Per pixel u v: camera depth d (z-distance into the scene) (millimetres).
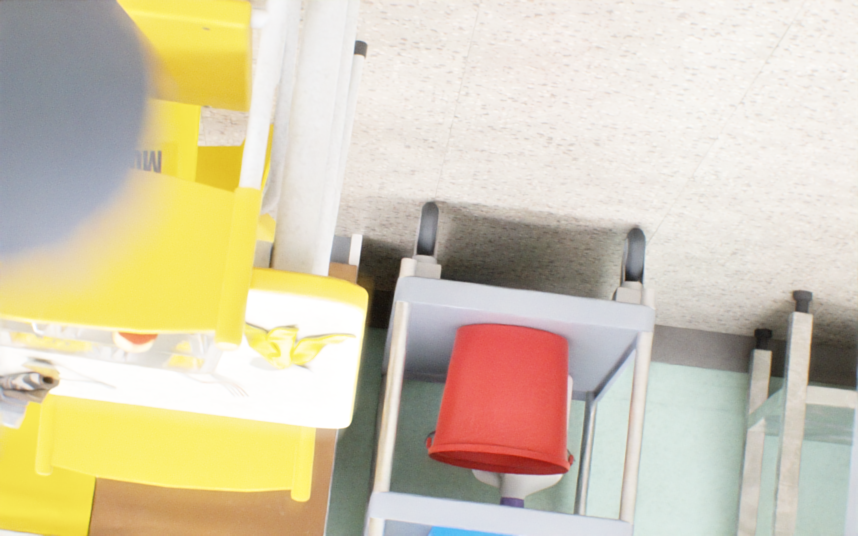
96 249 76
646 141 3572
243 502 4277
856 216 3859
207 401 2771
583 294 4705
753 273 4351
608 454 4860
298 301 2110
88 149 73
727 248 4183
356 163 3905
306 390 2602
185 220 2060
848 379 4908
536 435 4134
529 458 4336
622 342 4223
